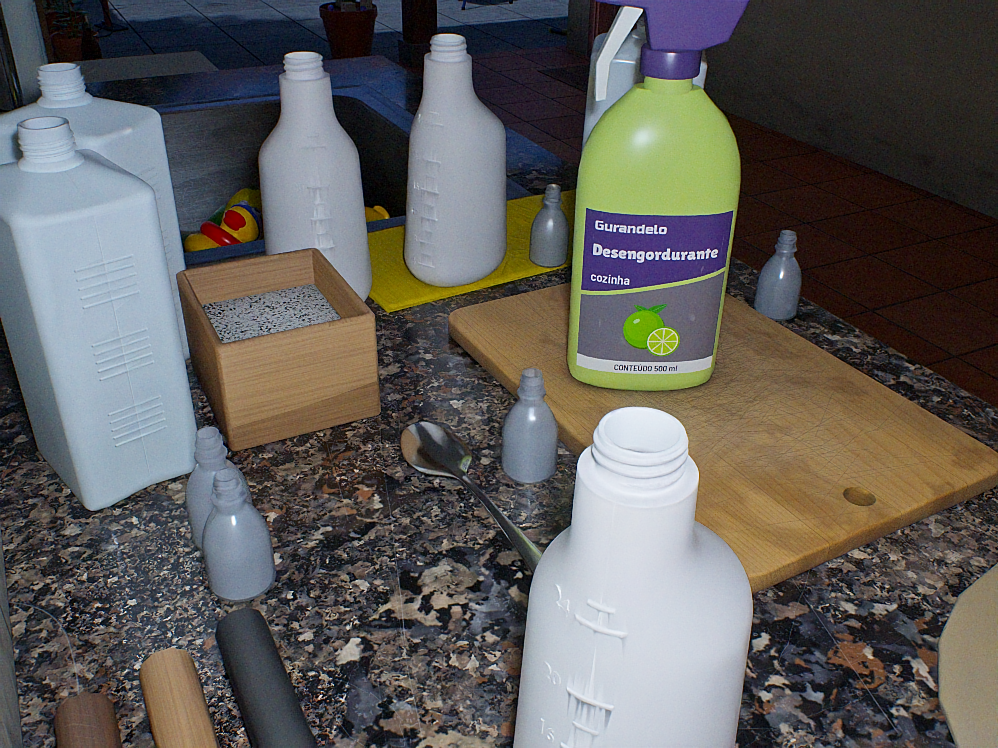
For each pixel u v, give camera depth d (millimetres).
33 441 605
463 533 535
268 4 6875
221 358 564
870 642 470
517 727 346
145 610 481
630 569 276
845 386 651
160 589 494
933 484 557
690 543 285
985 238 3302
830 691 443
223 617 478
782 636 472
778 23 4197
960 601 488
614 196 571
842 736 422
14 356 550
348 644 464
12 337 537
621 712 298
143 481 553
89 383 506
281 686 414
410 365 694
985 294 2920
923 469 570
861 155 3949
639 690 293
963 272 3055
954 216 3475
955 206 3567
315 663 453
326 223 707
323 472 582
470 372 687
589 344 625
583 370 638
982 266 3097
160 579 500
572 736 309
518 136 1175
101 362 506
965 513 557
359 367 611
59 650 458
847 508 537
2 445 601
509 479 579
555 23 6432
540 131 4304
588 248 594
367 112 1276
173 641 464
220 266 658
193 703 405
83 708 400
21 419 626
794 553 504
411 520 544
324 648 461
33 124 491
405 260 800
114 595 490
